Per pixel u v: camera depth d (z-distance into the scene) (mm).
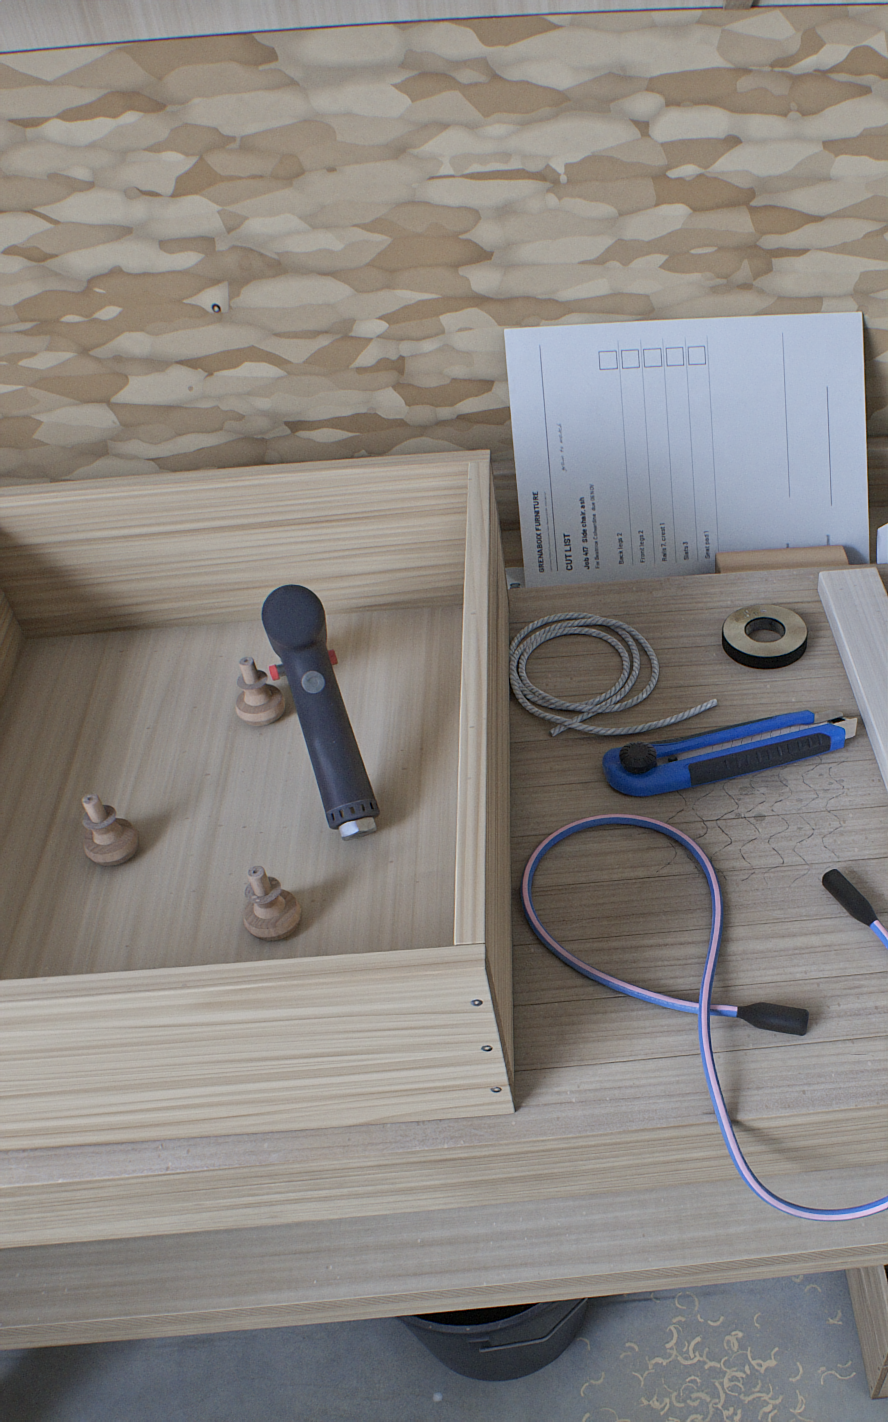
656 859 790
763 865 787
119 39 808
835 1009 718
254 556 885
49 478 1050
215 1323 1010
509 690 892
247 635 915
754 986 728
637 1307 1536
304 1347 1502
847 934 752
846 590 936
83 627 915
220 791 813
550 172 911
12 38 798
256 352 990
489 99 867
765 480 1051
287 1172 664
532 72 857
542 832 805
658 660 912
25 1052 591
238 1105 644
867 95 892
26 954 728
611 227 948
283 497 851
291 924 727
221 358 990
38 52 807
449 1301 1022
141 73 825
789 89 884
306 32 820
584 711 868
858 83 885
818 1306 1536
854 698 886
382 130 875
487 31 833
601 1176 705
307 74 840
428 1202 707
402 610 932
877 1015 715
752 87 880
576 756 849
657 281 985
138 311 952
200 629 920
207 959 726
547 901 769
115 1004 569
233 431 1040
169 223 905
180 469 1060
